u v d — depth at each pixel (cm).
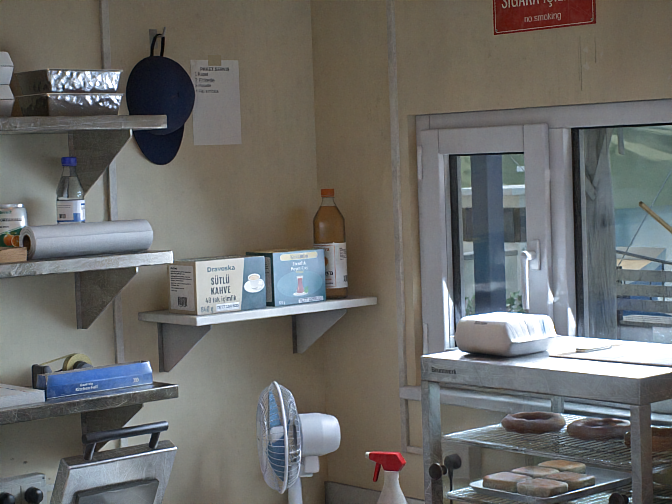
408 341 387.8
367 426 401.5
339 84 400.9
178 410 382.3
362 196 397.1
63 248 333.3
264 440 400.3
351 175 399.7
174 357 375.3
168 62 371.0
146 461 327.9
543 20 347.5
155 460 329.5
